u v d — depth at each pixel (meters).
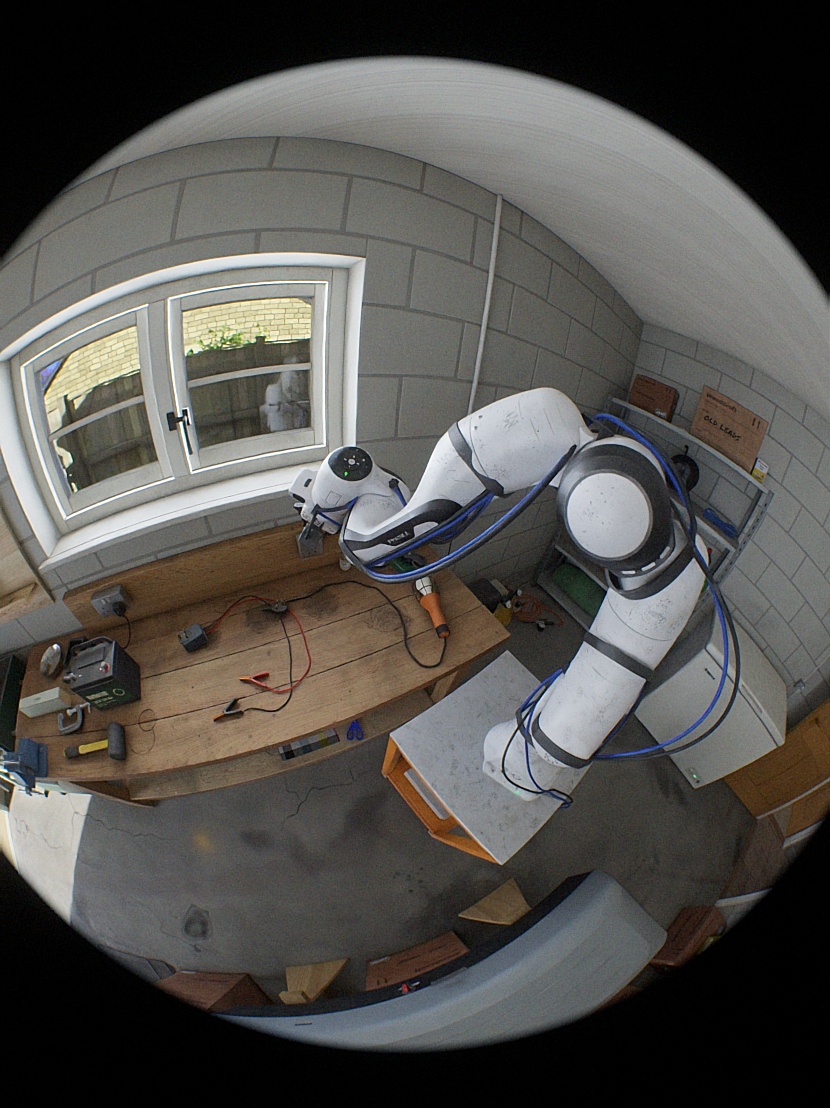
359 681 0.729
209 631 0.775
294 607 0.902
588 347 1.049
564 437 0.228
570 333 0.947
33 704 0.273
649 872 0.454
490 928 0.466
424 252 0.531
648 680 0.231
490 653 1.832
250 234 0.318
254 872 0.638
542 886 0.629
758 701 0.530
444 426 1.000
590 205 0.271
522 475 0.278
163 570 0.713
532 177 0.242
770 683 0.571
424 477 0.351
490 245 0.560
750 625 0.914
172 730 0.505
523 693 0.686
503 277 0.667
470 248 0.555
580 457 0.190
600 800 0.977
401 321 0.673
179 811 0.762
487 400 1.011
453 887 0.696
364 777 1.165
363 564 0.458
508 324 0.815
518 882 0.677
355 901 0.616
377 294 0.586
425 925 0.515
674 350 0.993
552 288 0.750
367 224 0.415
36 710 0.282
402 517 0.373
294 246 0.396
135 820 0.587
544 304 0.797
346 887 0.675
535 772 0.446
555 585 2.269
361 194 0.332
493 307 0.745
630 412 1.520
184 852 0.583
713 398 0.744
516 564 2.061
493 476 0.294
